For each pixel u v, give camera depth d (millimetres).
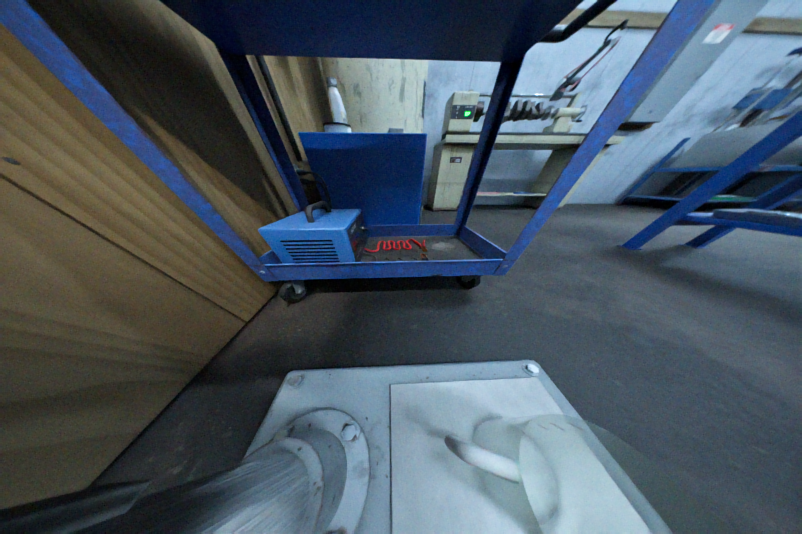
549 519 170
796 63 1479
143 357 259
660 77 1435
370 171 677
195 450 244
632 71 190
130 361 247
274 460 129
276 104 571
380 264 419
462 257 569
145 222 268
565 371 343
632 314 484
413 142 610
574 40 1333
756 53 1426
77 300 207
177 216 309
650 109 1580
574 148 1597
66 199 203
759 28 1321
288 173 557
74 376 203
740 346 393
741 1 1166
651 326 445
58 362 194
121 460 235
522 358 367
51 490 187
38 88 190
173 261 300
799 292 576
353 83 819
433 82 1469
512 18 286
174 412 283
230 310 400
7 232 171
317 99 976
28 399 177
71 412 200
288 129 623
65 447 196
